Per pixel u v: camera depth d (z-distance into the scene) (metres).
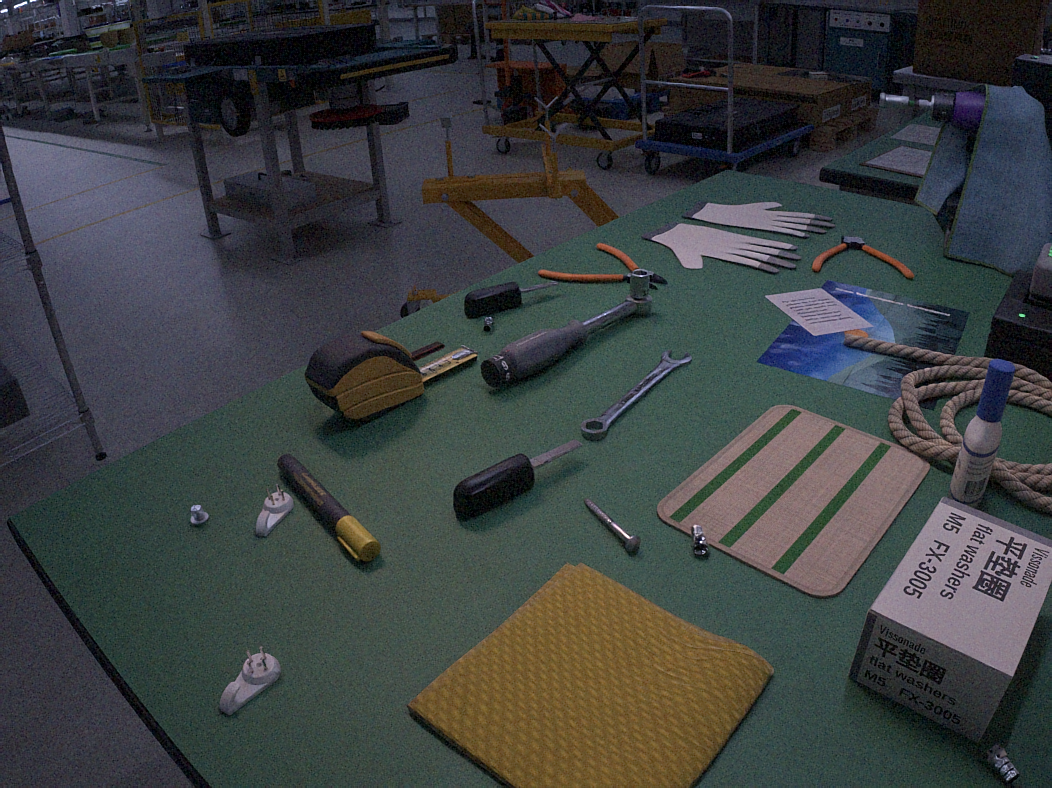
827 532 0.503
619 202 3.667
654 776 0.349
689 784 0.349
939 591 0.379
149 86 6.041
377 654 0.437
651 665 0.413
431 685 0.408
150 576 0.497
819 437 0.600
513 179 2.343
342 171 4.526
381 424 0.653
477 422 0.649
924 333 0.752
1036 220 0.827
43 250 3.679
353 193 3.409
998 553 0.399
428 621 0.458
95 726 1.218
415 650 0.439
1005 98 0.815
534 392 0.687
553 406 0.665
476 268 2.996
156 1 24.347
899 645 0.368
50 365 2.480
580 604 0.455
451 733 0.382
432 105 6.403
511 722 0.385
